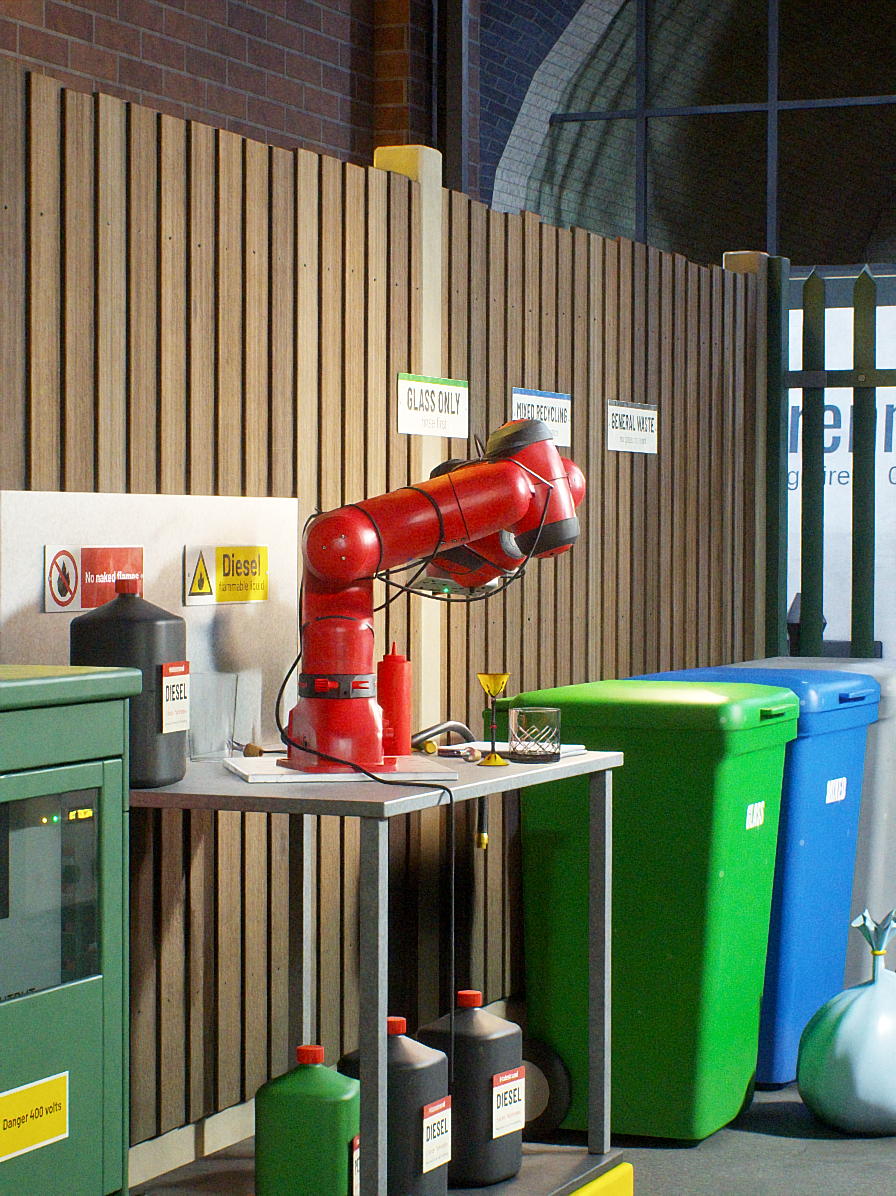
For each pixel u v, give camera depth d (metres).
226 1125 5.151
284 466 5.299
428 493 4.354
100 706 2.933
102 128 4.660
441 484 4.361
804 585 8.154
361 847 3.965
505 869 6.329
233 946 5.136
